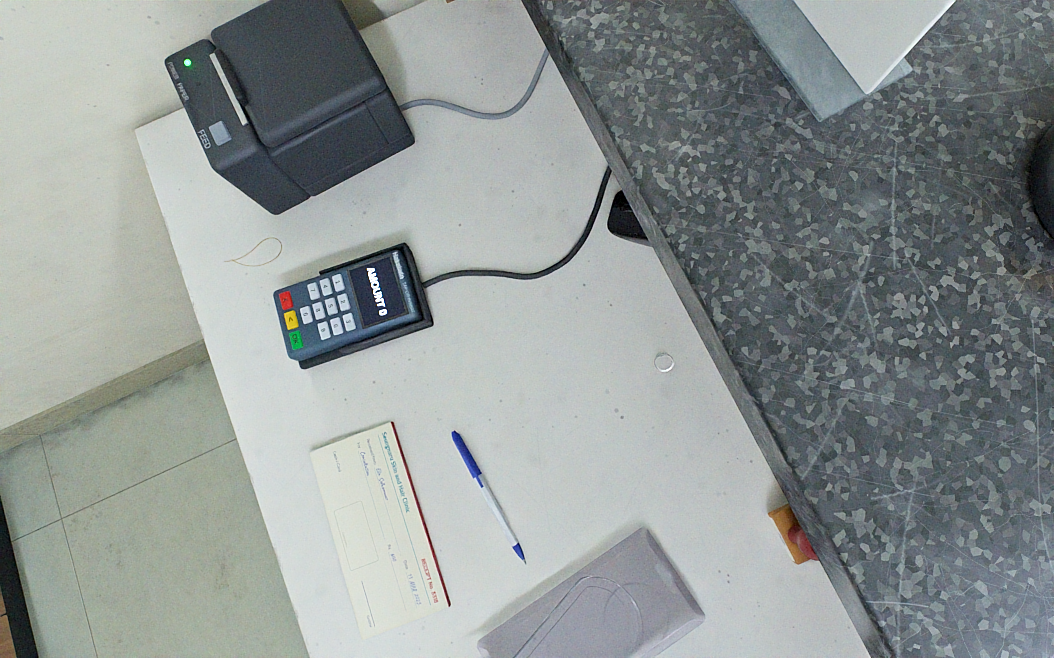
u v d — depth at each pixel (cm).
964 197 23.6
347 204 60.2
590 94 25.8
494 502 52.6
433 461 54.4
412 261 56.0
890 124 24.4
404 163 60.7
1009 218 23.3
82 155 66.4
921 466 21.7
